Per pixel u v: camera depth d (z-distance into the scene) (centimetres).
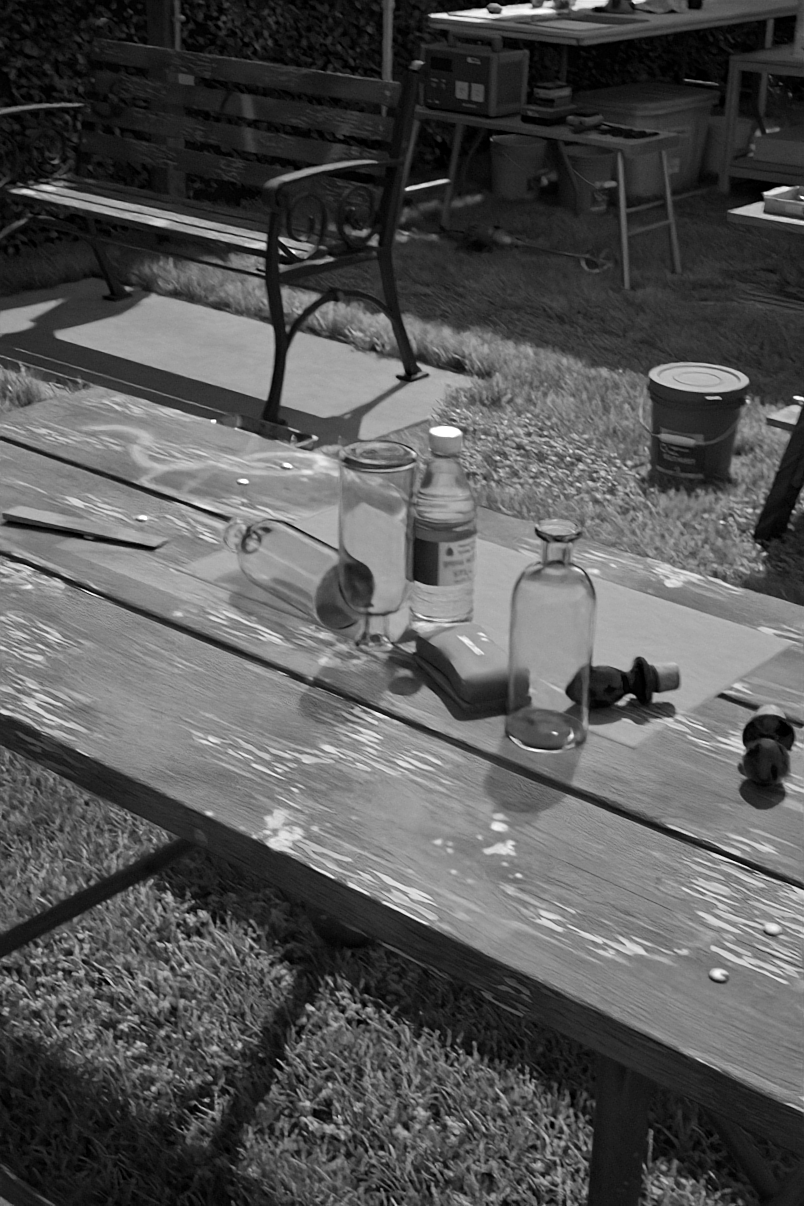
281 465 226.6
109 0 638.3
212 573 195.5
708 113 770.6
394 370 522.7
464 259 632.2
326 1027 239.5
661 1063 123.9
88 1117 225.9
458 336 548.8
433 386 509.4
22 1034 238.5
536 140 753.4
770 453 456.3
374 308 588.3
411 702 168.7
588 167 717.7
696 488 431.1
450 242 665.6
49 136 630.1
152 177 647.0
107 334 550.8
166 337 549.2
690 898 139.6
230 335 552.7
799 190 384.9
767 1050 122.8
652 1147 222.0
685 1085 123.1
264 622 184.3
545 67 843.2
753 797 153.9
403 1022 244.6
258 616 194.6
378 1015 247.8
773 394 500.4
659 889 147.5
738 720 166.8
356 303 593.6
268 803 151.3
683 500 422.9
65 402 252.3
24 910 263.2
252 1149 215.7
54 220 559.9
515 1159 218.6
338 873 141.7
